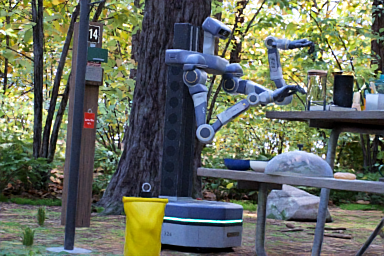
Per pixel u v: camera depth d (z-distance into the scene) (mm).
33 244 4665
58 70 9105
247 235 6042
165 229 4821
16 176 8552
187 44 5048
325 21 15171
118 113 12936
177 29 5079
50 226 5765
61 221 5923
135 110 7433
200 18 7427
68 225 4494
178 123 5022
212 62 4973
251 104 4758
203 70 4849
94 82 5867
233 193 10326
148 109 7364
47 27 9770
